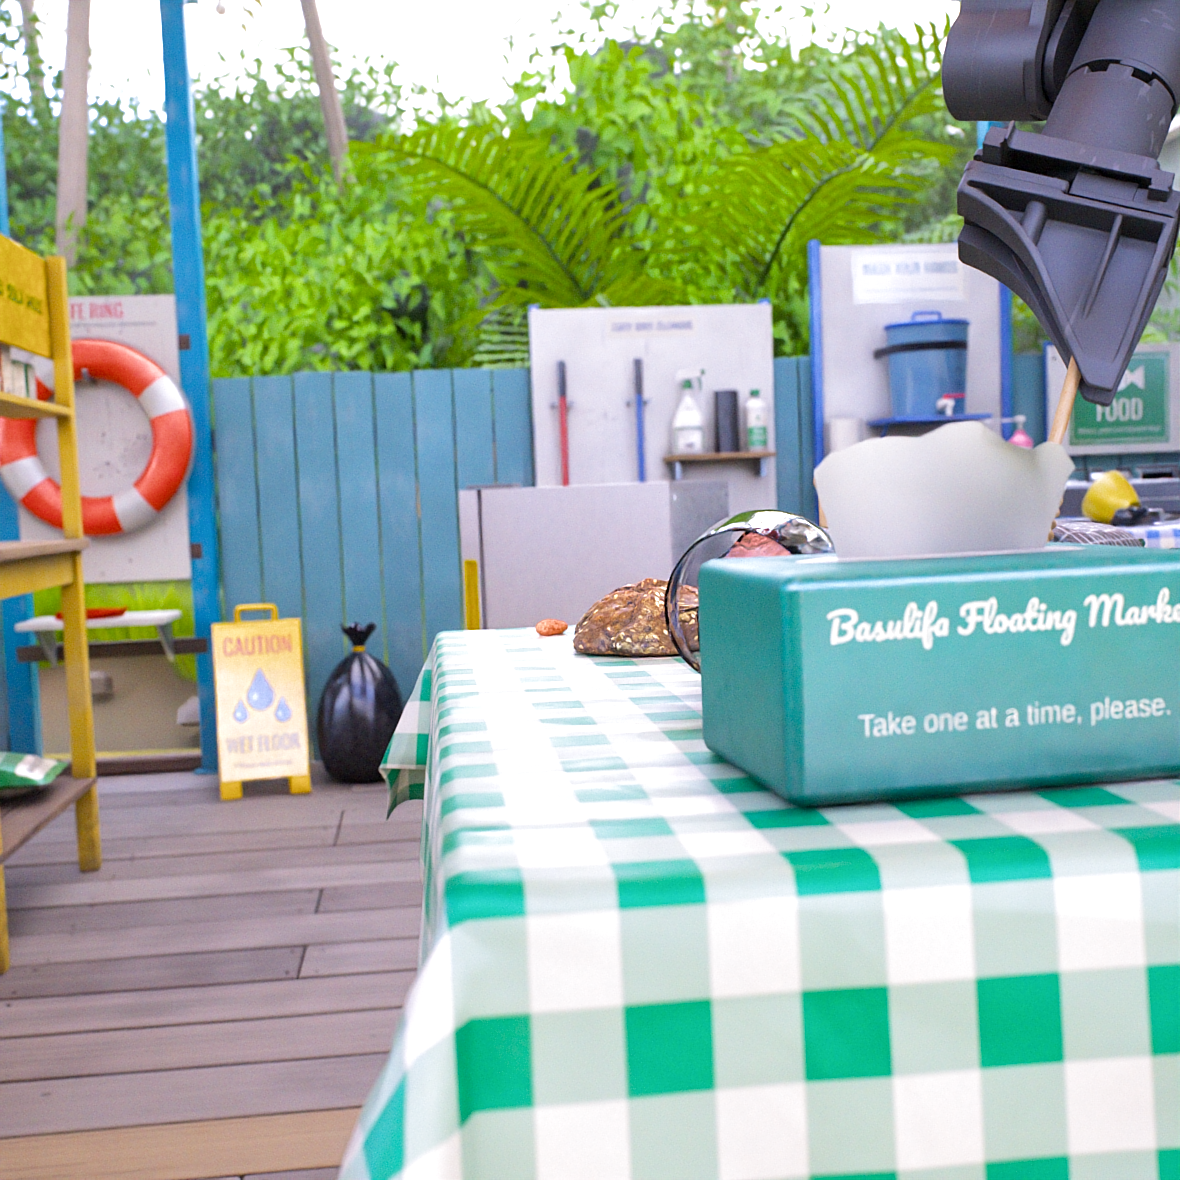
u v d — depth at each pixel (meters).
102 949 2.663
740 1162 0.372
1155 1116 0.381
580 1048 0.366
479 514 2.765
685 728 0.595
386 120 23.416
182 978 2.484
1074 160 0.633
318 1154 1.794
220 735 3.985
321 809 3.811
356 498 4.427
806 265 9.829
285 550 4.415
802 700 0.432
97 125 18.973
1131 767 0.453
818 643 0.431
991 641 0.441
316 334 9.414
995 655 0.442
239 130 21.837
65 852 3.436
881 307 4.494
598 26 23.363
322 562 4.430
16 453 4.153
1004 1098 0.378
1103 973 0.381
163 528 4.319
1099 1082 0.380
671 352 4.423
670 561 2.620
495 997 0.364
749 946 0.372
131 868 3.266
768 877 0.375
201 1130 1.876
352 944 2.634
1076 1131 0.380
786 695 0.434
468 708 0.674
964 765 0.442
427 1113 0.347
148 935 2.738
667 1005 0.369
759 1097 0.372
